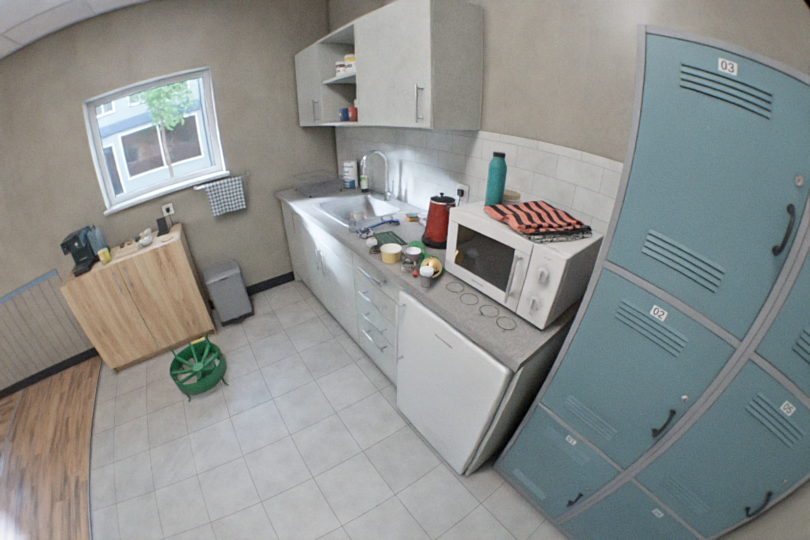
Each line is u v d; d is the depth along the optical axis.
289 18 1.628
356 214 1.989
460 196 1.472
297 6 1.593
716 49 0.177
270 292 2.740
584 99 0.774
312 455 1.439
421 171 1.692
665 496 0.513
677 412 0.489
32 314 1.439
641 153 0.433
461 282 1.109
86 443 1.277
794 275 0.188
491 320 0.920
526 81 0.930
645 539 0.564
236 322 2.323
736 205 0.283
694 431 0.442
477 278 1.025
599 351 0.687
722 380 0.374
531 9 0.725
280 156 2.244
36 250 1.321
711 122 0.267
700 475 0.412
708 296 0.388
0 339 1.243
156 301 1.809
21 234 1.184
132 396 1.668
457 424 1.148
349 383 1.853
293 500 1.223
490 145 1.224
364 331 1.677
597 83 0.701
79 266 1.431
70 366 1.820
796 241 0.172
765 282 0.256
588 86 0.735
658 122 0.369
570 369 0.791
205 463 1.343
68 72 0.926
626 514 0.648
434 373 1.173
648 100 0.365
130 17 0.988
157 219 1.813
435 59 0.930
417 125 1.142
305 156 2.363
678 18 0.324
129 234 1.806
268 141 2.122
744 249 0.290
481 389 0.944
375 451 1.460
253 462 1.382
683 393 0.472
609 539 0.715
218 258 2.363
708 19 0.239
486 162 1.285
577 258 0.754
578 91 0.777
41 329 1.534
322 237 1.837
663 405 0.527
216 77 1.626
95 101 1.240
